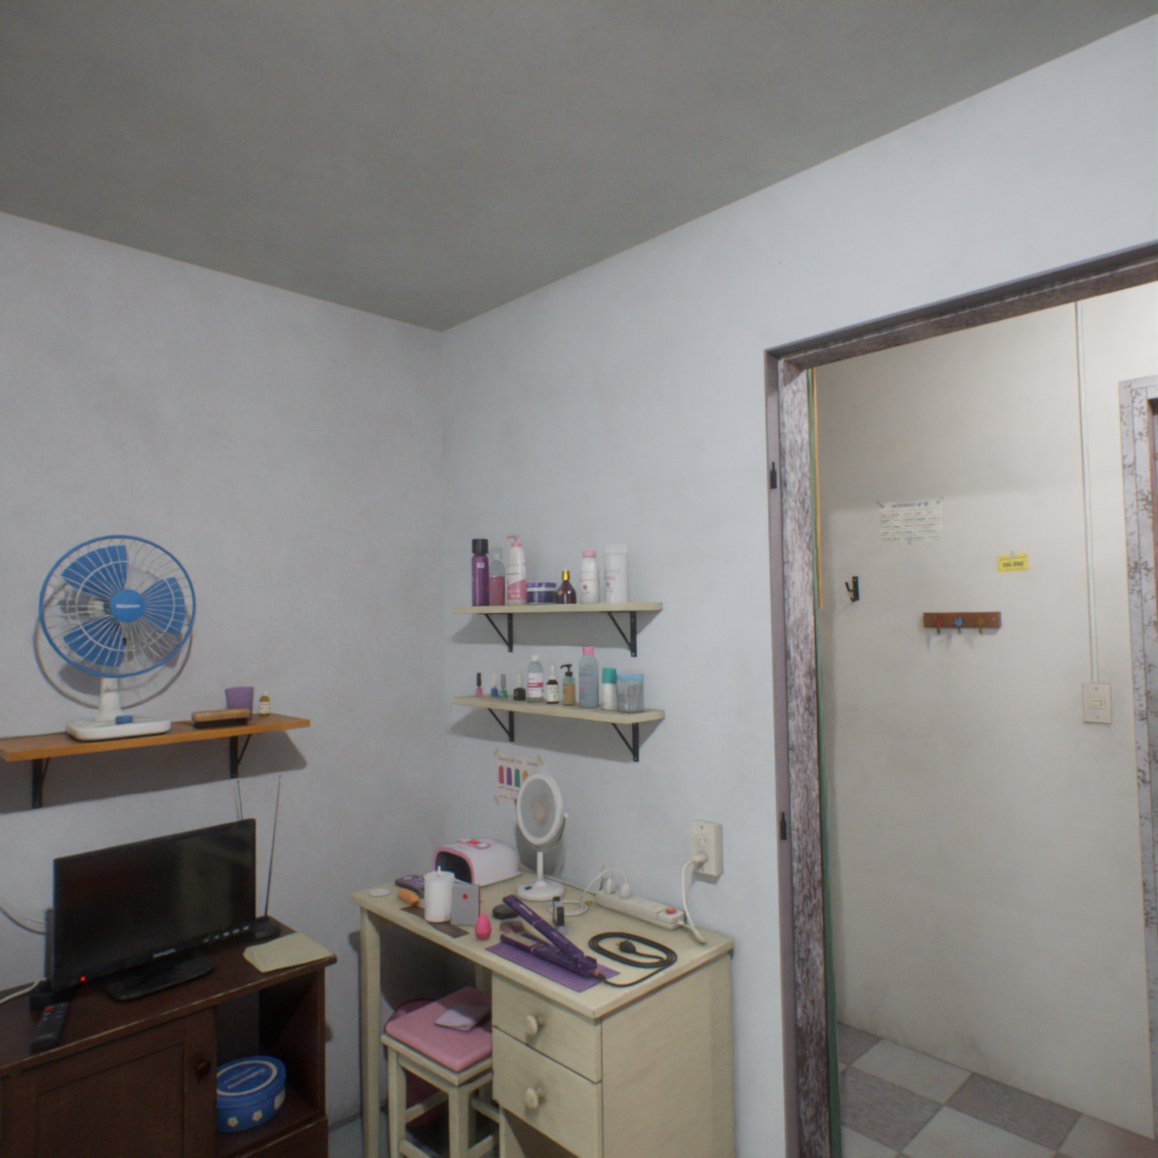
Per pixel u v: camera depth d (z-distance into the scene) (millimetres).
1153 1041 2259
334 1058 2395
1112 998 2333
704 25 1339
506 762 2480
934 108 1572
